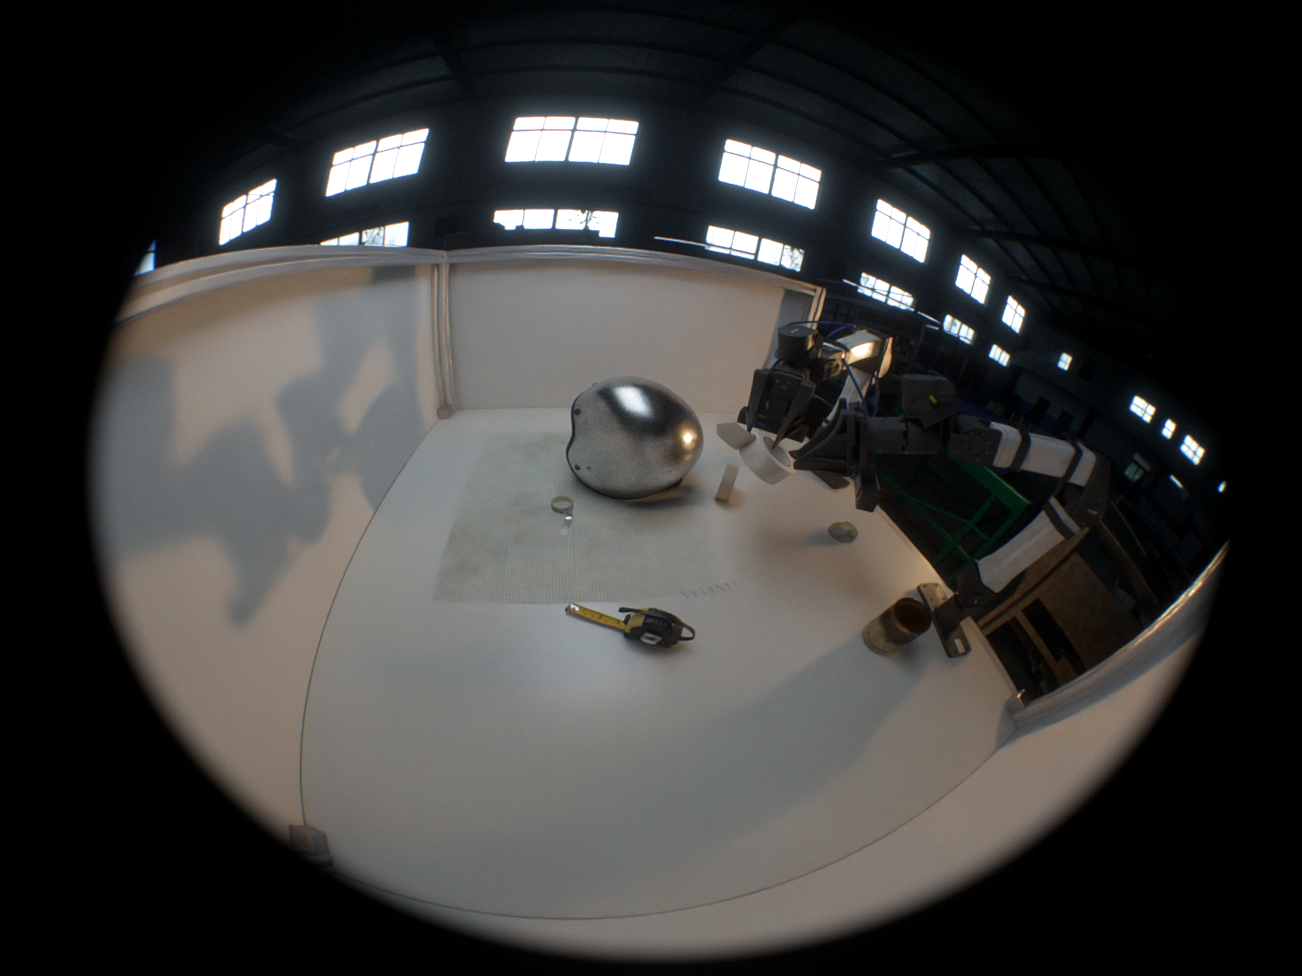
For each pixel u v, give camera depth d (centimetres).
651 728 31.6
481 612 42.4
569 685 35.5
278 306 20.1
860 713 33.0
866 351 62.4
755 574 56.4
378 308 45.7
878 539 68.0
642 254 73.4
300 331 26.4
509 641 39.4
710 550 60.4
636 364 99.8
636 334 93.1
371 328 45.5
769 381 51.8
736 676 39.2
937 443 35.1
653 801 22.3
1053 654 63.6
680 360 101.3
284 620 22.9
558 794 21.6
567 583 50.0
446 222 586.3
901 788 20.1
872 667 40.0
